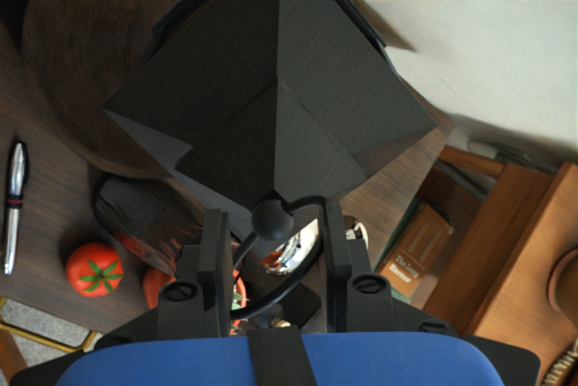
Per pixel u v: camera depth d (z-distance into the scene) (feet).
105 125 2.347
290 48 1.035
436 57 3.549
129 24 2.377
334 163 0.956
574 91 3.005
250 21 1.057
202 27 1.101
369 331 0.596
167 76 1.111
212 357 0.532
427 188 5.089
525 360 0.597
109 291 2.498
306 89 1.039
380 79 1.138
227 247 0.749
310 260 0.719
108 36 2.350
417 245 4.969
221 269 0.678
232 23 1.073
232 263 0.812
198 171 0.951
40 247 2.464
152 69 1.131
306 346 0.542
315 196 0.813
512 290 3.691
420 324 0.629
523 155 4.244
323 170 0.940
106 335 0.628
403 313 0.646
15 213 2.343
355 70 1.108
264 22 1.043
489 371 0.520
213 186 0.928
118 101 1.150
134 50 2.408
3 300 2.468
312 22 1.071
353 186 0.973
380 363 0.520
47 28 2.141
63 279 2.538
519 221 3.825
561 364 4.075
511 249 3.782
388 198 3.248
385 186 3.219
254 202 0.885
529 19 2.617
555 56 2.789
